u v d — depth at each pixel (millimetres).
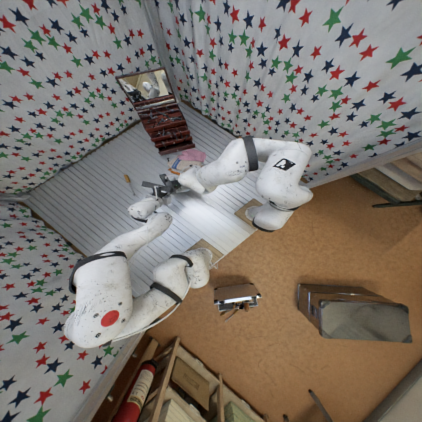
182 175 493
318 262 1583
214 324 1474
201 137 908
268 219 397
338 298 1269
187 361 1333
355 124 466
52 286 566
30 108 573
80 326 203
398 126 407
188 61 659
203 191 543
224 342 1448
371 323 1175
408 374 1410
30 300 480
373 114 419
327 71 395
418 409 1238
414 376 1380
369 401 1376
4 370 343
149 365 1100
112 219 818
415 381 1357
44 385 361
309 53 396
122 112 828
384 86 363
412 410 1251
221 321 1480
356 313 1186
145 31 604
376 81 358
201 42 554
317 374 1409
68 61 541
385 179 1462
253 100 636
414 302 1523
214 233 809
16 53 455
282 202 271
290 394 1380
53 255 685
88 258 268
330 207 1687
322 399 1376
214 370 1408
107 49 572
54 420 326
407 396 1320
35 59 486
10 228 664
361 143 501
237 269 1565
